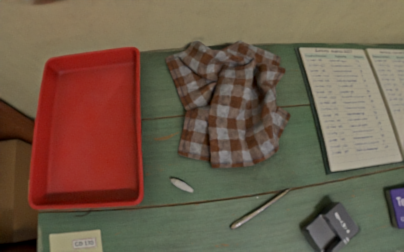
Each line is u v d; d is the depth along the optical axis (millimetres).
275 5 434
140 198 364
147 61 505
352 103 471
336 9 448
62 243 371
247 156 425
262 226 394
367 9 448
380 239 383
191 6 423
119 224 389
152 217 396
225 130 430
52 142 434
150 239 382
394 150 435
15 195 774
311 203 408
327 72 496
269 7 439
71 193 402
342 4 434
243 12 449
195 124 439
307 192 415
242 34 514
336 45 539
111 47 506
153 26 462
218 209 403
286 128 459
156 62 504
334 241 370
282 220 397
